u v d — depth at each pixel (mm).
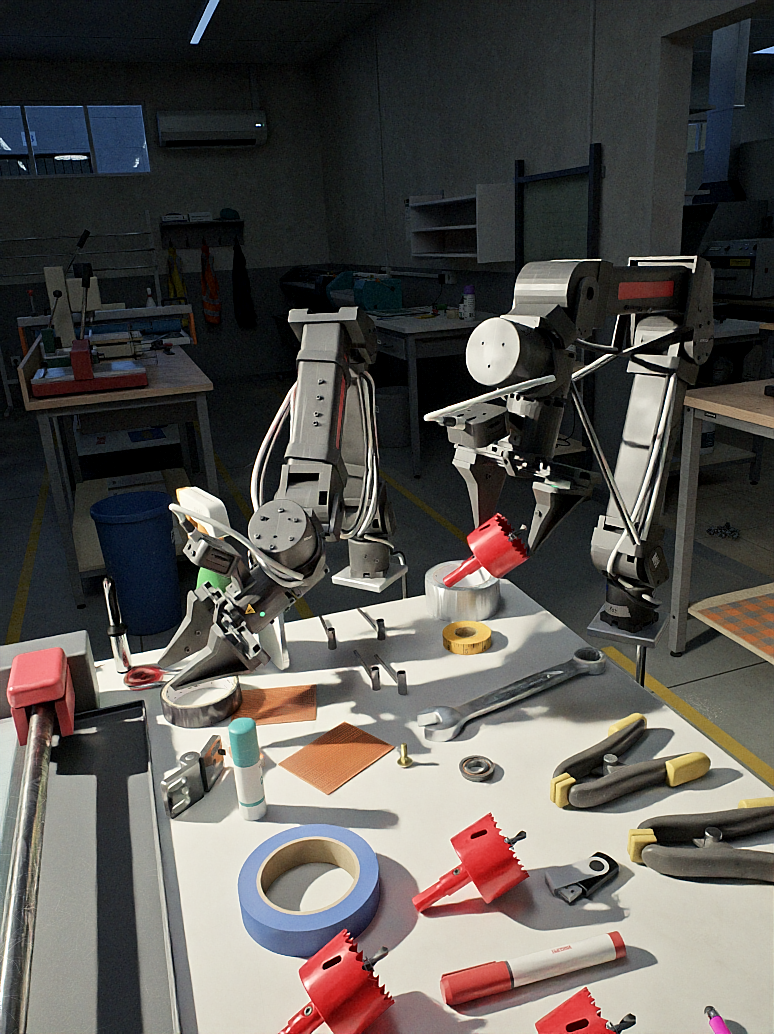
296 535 795
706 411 2355
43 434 3057
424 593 3273
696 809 715
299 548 800
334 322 952
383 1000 510
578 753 763
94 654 2930
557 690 910
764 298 5756
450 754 809
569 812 720
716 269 5916
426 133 5548
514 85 4357
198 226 7826
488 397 685
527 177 4268
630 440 963
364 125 6703
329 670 979
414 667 975
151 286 7861
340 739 840
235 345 8303
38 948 605
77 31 6151
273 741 846
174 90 7428
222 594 847
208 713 874
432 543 3794
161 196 7655
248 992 565
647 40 3316
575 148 3917
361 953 559
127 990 567
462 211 5209
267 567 843
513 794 747
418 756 809
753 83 9423
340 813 735
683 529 2534
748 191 6448
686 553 2562
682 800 727
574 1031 464
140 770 805
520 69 4274
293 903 638
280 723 876
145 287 7846
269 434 980
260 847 664
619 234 3698
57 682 788
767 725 2306
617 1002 542
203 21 5748
